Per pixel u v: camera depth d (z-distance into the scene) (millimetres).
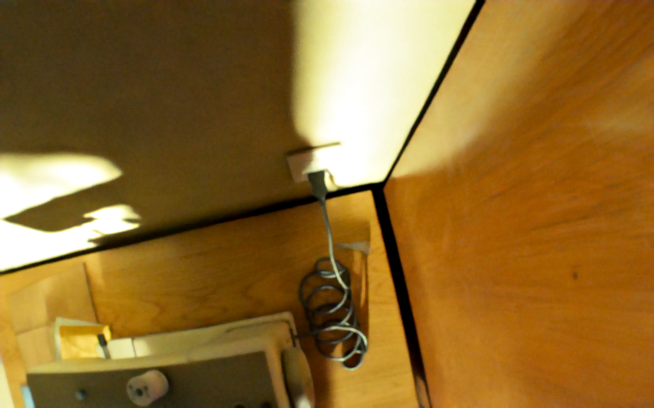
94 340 629
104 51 195
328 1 212
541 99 186
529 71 189
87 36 175
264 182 565
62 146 286
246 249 684
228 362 370
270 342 387
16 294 656
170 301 665
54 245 599
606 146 141
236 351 375
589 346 175
